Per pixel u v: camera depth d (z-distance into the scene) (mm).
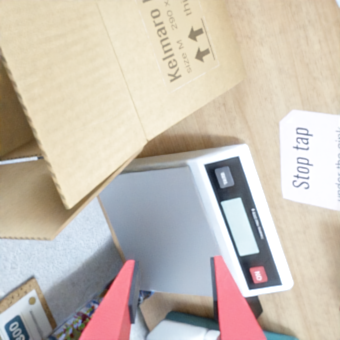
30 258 658
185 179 550
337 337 572
